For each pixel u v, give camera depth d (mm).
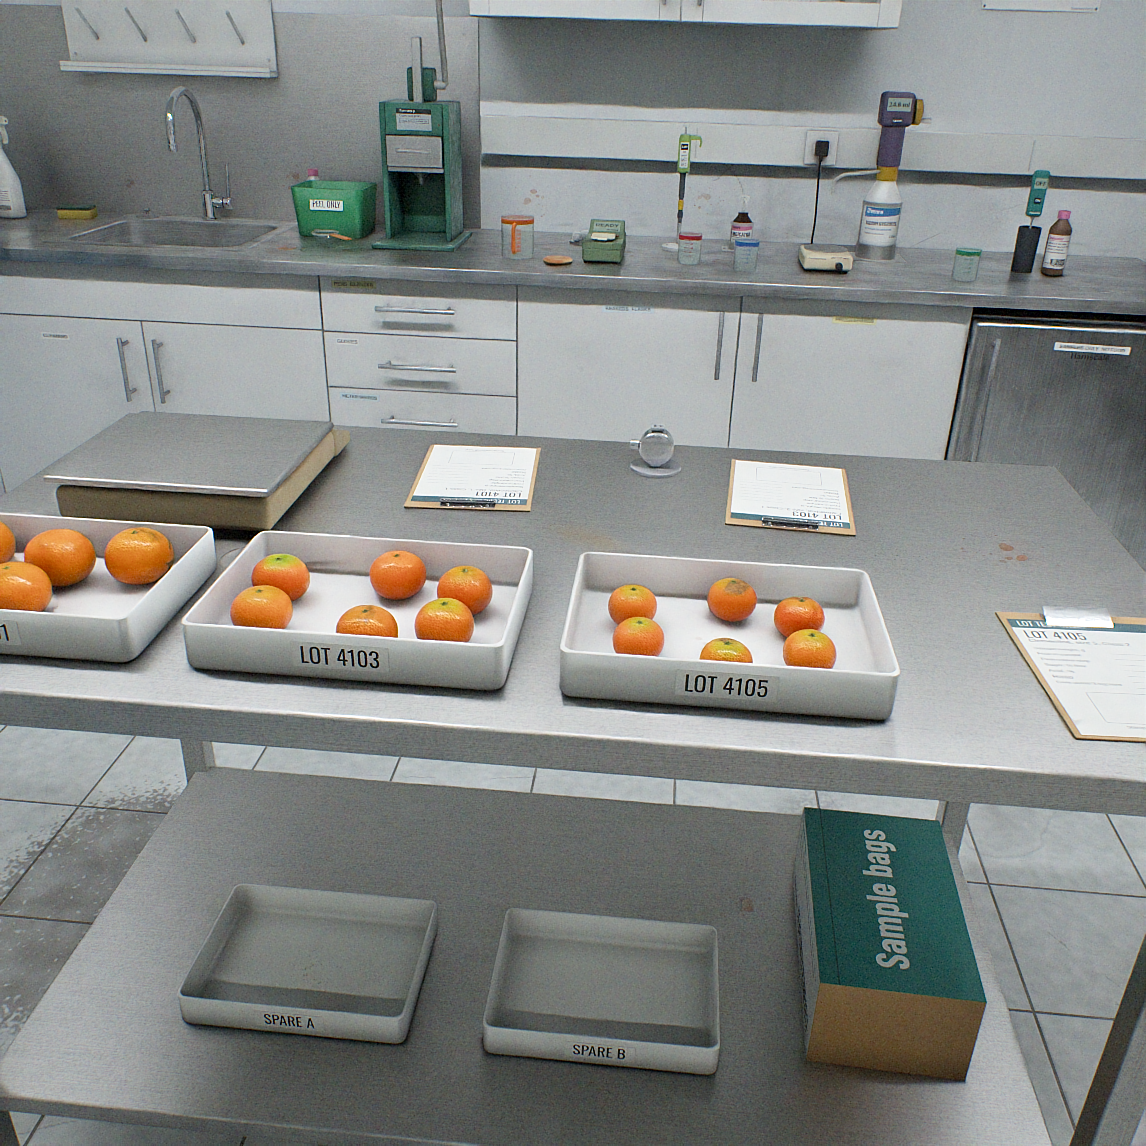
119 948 1502
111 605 1087
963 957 1347
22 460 2960
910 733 932
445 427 2799
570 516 1335
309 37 2940
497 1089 1317
